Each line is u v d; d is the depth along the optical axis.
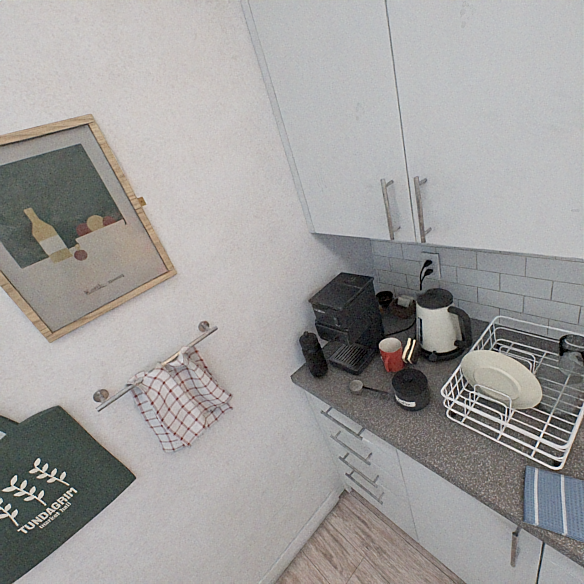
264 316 1.164
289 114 0.976
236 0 0.882
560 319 1.049
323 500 1.652
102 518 0.927
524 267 1.043
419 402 0.991
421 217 0.793
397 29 0.651
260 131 1.007
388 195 0.878
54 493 0.799
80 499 0.847
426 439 0.928
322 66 0.813
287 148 1.061
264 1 0.832
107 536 0.948
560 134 0.559
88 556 0.923
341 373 1.240
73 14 0.675
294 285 1.228
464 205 0.744
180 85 0.834
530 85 0.553
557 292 1.011
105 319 0.829
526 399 0.839
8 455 0.729
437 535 1.188
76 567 0.907
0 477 0.721
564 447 0.703
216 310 1.033
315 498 1.602
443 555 1.251
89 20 0.693
